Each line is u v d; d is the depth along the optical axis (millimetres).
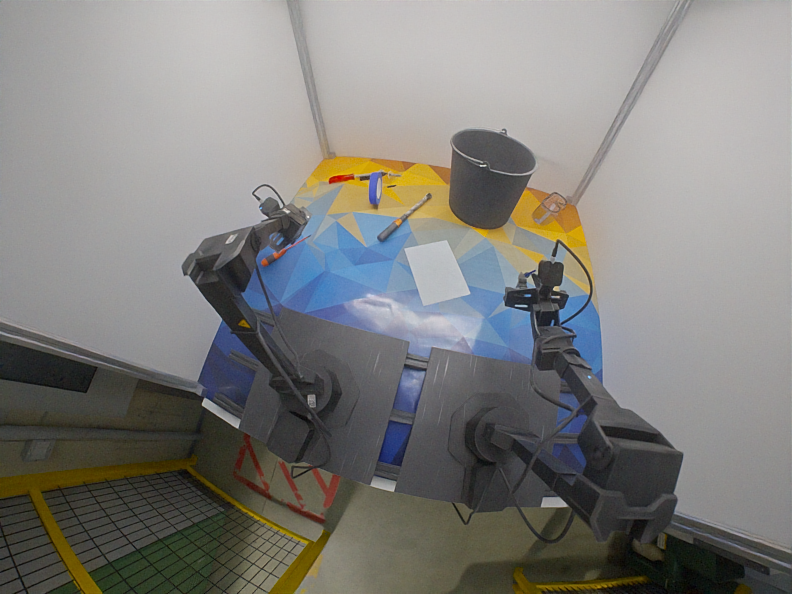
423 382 576
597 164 713
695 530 136
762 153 142
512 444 333
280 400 549
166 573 416
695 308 289
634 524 94
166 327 470
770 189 139
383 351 613
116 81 194
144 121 279
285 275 772
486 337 657
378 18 505
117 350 325
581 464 453
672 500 84
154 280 419
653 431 134
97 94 176
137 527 429
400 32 541
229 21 331
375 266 777
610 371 539
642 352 428
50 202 165
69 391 350
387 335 670
